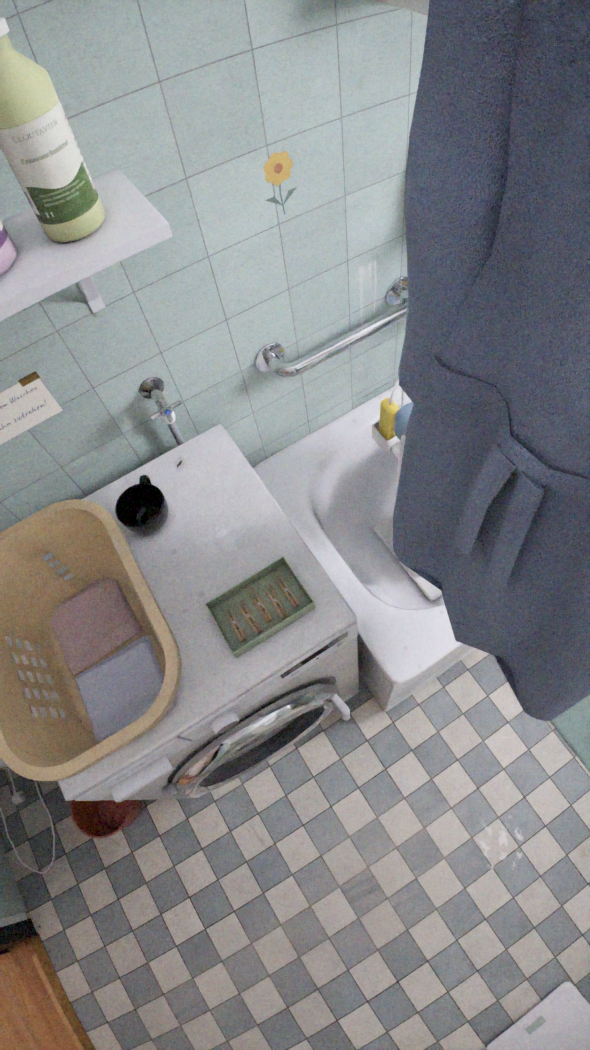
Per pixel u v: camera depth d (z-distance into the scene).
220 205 0.877
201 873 1.500
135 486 1.060
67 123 0.557
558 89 0.320
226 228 0.917
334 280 1.150
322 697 1.172
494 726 1.623
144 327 0.980
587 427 0.458
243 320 1.098
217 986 1.350
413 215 0.479
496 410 0.578
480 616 0.895
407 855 1.477
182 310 0.998
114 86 0.651
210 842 1.539
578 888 1.384
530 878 1.412
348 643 1.087
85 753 0.700
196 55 0.673
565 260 0.377
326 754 1.632
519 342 0.492
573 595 0.644
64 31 0.566
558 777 1.533
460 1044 1.223
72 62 0.601
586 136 0.314
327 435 1.528
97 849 1.550
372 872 1.464
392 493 1.878
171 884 1.490
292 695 1.119
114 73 0.638
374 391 1.563
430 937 1.368
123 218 0.666
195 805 1.593
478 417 0.628
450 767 1.580
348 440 1.527
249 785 1.609
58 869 1.528
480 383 0.578
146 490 1.077
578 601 0.631
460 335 0.547
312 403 1.442
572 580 0.633
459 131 0.385
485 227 0.435
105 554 0.974
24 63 0.484
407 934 1.378
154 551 1.063
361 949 1.370
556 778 1.532
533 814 1.493
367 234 1.099
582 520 0.553
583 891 1.378
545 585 0.698
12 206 0.699
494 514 0.670
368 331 1.215
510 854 1.449
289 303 1.131
